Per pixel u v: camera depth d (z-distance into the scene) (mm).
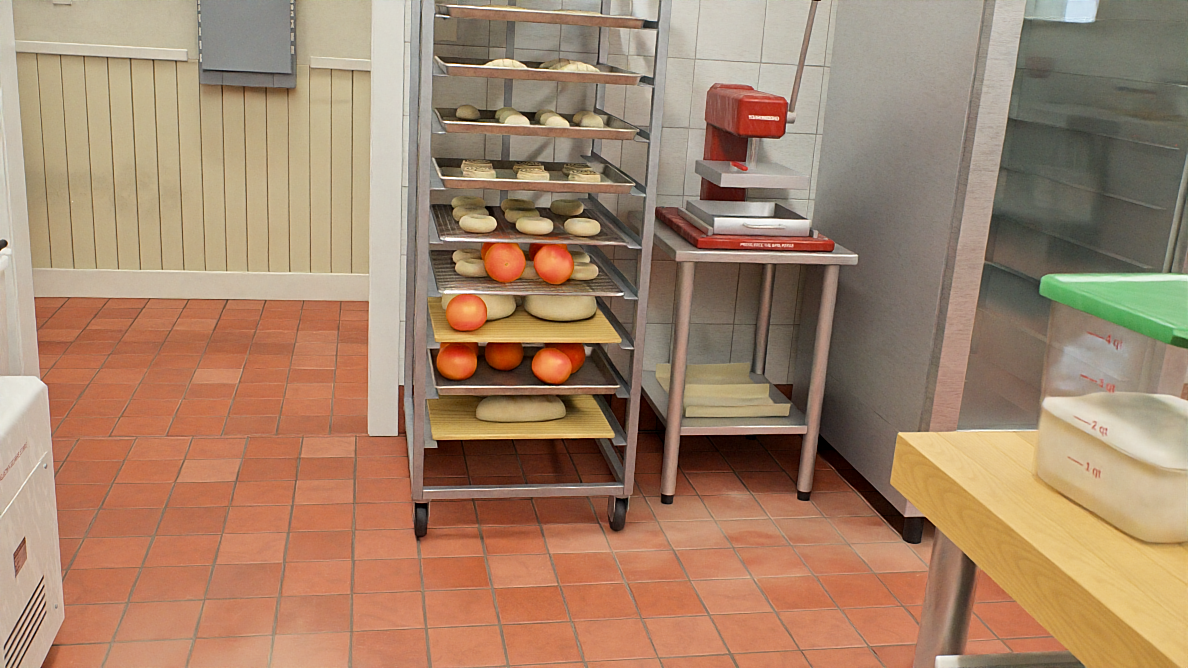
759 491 3198
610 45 3232
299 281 4825
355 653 2280
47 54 4405
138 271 4684
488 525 2880
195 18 4471
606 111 3283
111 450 3181
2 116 2975
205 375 3842
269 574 2564
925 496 1078
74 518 2768
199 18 4381
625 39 3235
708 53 3293
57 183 4545
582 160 3311
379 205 3215
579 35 3207
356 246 4851
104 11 4400
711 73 3312
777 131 2947
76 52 4408
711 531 2928
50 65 4418
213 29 4380
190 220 4686
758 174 2908
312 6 4543
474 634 2377
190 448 3232
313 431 3417
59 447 3177
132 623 2334
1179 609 815
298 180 4725
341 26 4586
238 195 4696
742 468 3355
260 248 4774
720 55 3302
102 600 2412
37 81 4425
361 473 3141
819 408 3075
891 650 2423
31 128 4468
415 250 3208
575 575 2653
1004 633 2525
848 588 2678
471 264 2731
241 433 3364
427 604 2484
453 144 3225
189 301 4725
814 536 2940
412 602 2487
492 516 2932
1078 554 892
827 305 2992
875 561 2825
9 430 1863
